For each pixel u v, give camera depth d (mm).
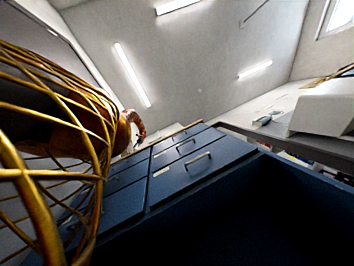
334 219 203
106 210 320
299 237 315
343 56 1935
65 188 486
